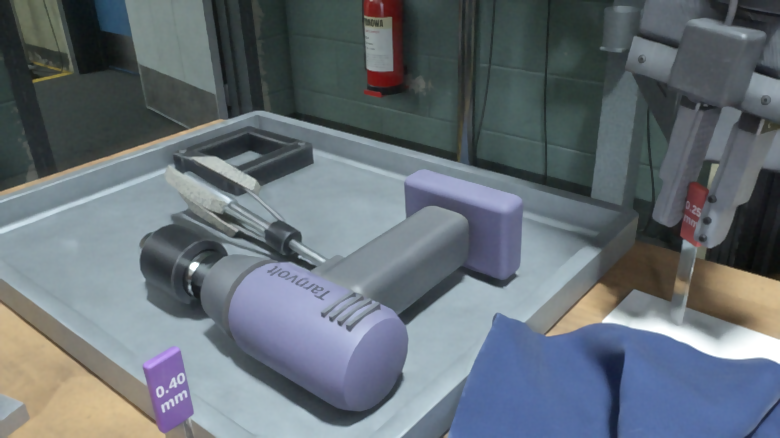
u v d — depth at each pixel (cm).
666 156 39.0
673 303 42.9
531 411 34.6
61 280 50.4
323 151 71.2
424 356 41.0
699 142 38.0
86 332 40.0
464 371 35.7
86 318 41.5
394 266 40.9
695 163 38.8
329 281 38.6
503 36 236.7
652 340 39.1
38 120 232.3
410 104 276.0
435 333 43.0
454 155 271.1
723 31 31.5
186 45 315.0
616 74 185.7
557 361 39.1
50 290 49.2
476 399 35.2
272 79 307.9
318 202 61.0
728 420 31.8
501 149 255.2
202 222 58.2
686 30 32.9
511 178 57.8
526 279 48.3
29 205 59.3
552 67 229.0
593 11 212.7
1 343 44.4
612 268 50.0
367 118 294.9
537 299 41.4
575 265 44.8
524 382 35.4
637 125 190.6
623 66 183.6
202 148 68.3
